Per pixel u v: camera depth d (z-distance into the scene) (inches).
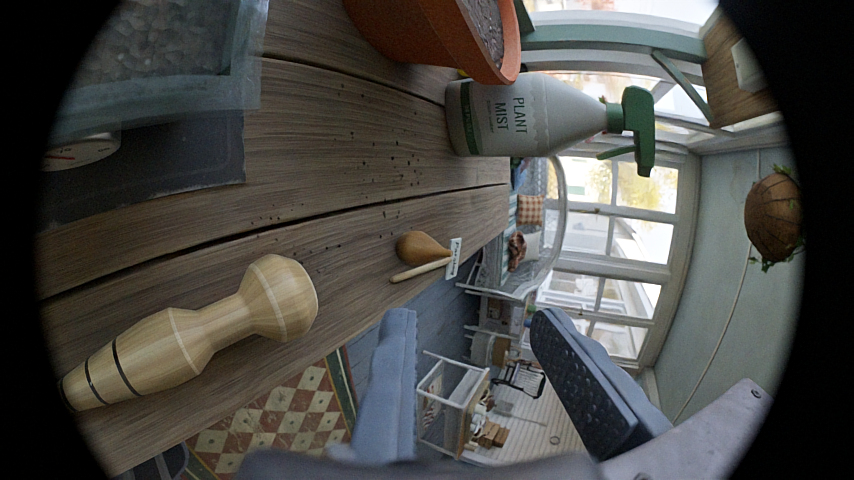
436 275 12.35
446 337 95.14
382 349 3.07
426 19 4.69
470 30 4.30
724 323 35.59
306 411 42.56
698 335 48.97
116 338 2.09
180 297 3.61
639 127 7.32
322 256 6.72
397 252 9.12
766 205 9.73
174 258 3.52
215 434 25.82
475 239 16.23
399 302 10.03
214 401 4.08
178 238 3.53
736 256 34.23
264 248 5.24
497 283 86.25
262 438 33.43
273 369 5.56
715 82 7.64
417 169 9.95
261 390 5.22
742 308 28.50
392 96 8.09
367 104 7.22
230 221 4.47
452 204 12.89
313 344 6.67
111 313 2.28
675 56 9.83
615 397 2.02
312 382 43.92
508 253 85.62
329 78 5.86
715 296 43.33
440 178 11.57
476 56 5.12
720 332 36.59
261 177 4.94
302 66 5.09
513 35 8.22
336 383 49.45
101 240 2.12
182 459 14.10
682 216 64.71
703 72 8.78
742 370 22.19
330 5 5.08
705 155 50.29
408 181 9.56
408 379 2.62
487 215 17.76
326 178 6.48
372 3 4.85
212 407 4.00
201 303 4.01
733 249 35.96
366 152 7.55
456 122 11.14
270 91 4.61
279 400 37.35
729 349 30.10
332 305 7.18
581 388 2.62
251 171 4.70
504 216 21.83
